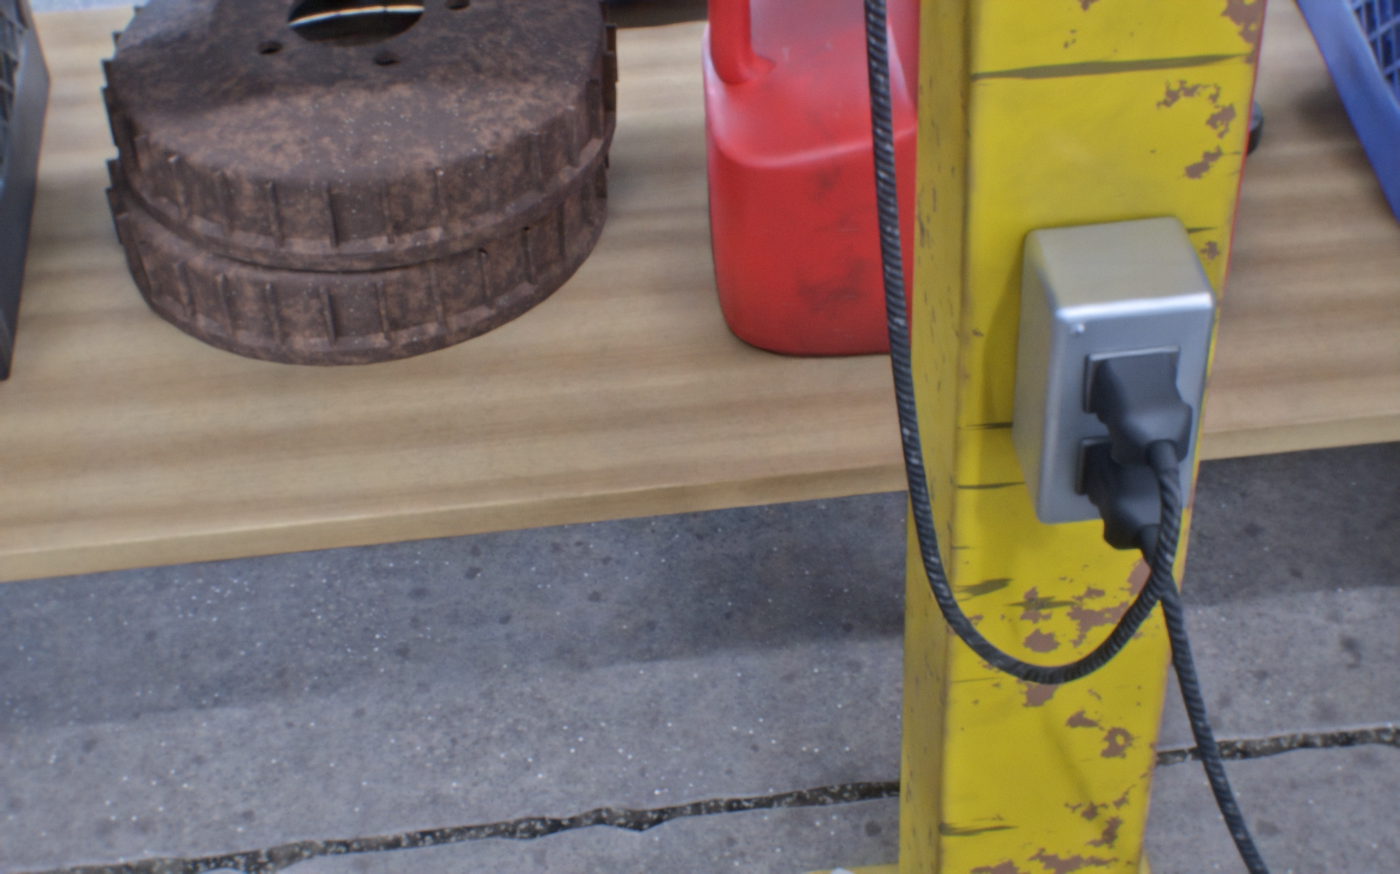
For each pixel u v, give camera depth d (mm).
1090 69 733
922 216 866
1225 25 727
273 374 1250
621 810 1287
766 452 1181
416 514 1161
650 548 1448
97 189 1399
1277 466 1480
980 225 772
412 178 1188
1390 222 1311
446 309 1249
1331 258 1287
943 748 961
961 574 888
